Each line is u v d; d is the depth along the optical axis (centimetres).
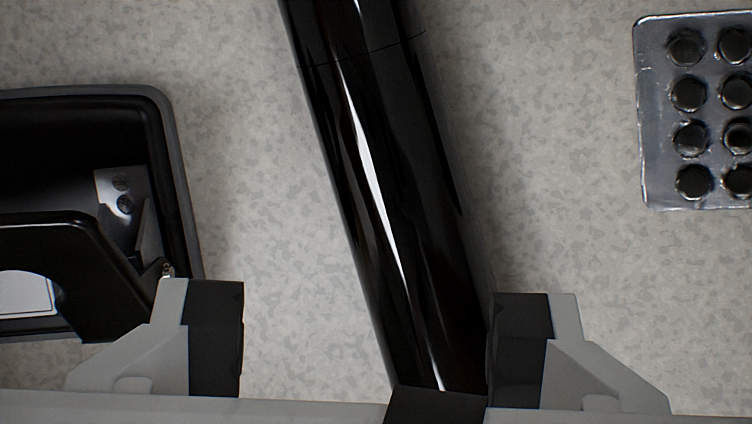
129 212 40.7
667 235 39.0
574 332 27.1
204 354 27.1
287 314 41.9
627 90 38.3
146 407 23.2
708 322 39.3
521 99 39.0
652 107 38.2
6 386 44.5
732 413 39.8
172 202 41.1
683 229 38.9
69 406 23.2
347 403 23.7
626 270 39.5
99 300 39.1
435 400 23.6
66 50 41.4
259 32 40.1
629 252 39.3
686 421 23.6
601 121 38.6
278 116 40.6
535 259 40.0
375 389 41.9
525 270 40.1
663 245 39.1
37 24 41.4
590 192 39.2
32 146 41.1
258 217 41.4
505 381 27.4
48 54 41.6
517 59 38.7
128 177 40.5
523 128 39.1
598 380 25.8
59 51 41.5
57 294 39.5
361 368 41.9
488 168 39.6
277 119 40.6
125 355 25.7
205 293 27.6
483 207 39.9
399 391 23.8
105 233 37.1
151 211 40.5
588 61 38.3
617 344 40.0
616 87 38.3
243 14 40.1
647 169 38.6
